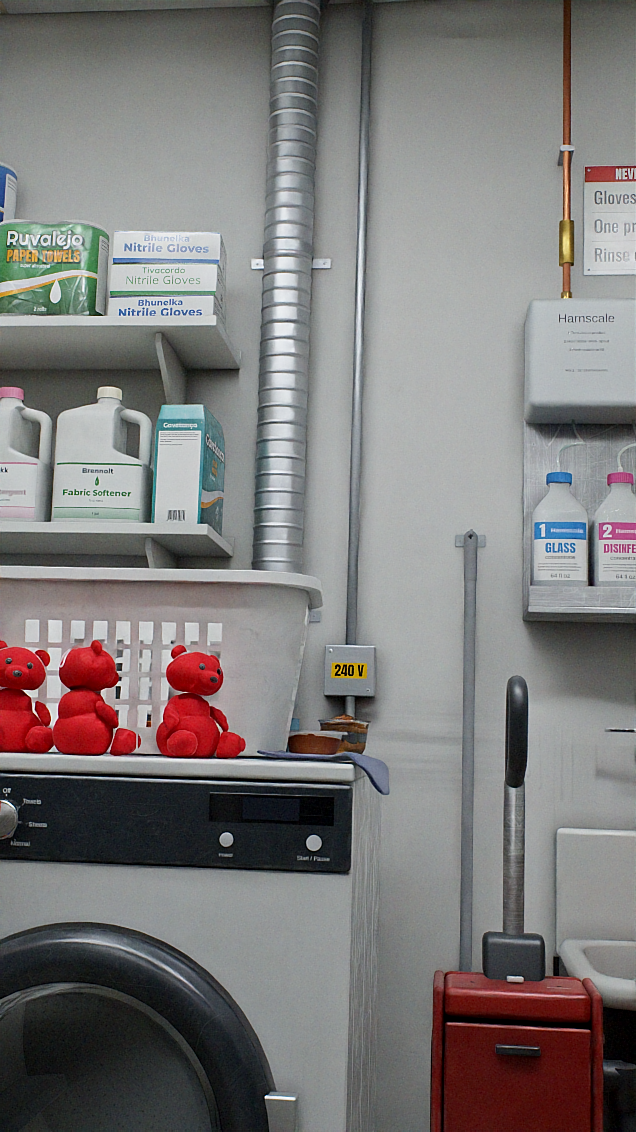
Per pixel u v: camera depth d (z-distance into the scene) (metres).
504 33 2.679
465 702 2.424
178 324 2.361
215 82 2.732
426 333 2.600
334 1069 1.580
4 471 2.401
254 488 2.589
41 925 1.645
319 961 1.602
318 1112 1.575
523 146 2.638
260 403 2.527
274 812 1.629
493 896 2.420
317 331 2.625
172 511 2.346
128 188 2.716
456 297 2.604
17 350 2.545
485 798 2.449
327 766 1.636
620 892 2.360
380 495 2.559
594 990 1.727
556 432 2.534
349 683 2.458
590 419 2.484
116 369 2.658
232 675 1.847
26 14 2.803
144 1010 1.587
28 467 2.400
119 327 2.383
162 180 2.711
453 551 2.527
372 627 2.521
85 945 1.592
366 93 2.655
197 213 2.691
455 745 2.470
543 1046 1.683
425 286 2.615
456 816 2.449
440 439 2.563
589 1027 1.721
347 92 2.697
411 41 2.699
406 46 2.698
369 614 2.525
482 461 2.548
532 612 2.332
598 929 2.354
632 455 2.511
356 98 2.692
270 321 2.531
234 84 2.727
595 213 2.597
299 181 2.571
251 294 2.652
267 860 1.622
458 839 2.443
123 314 2.452
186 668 1.755
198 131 2.719
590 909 2.361
